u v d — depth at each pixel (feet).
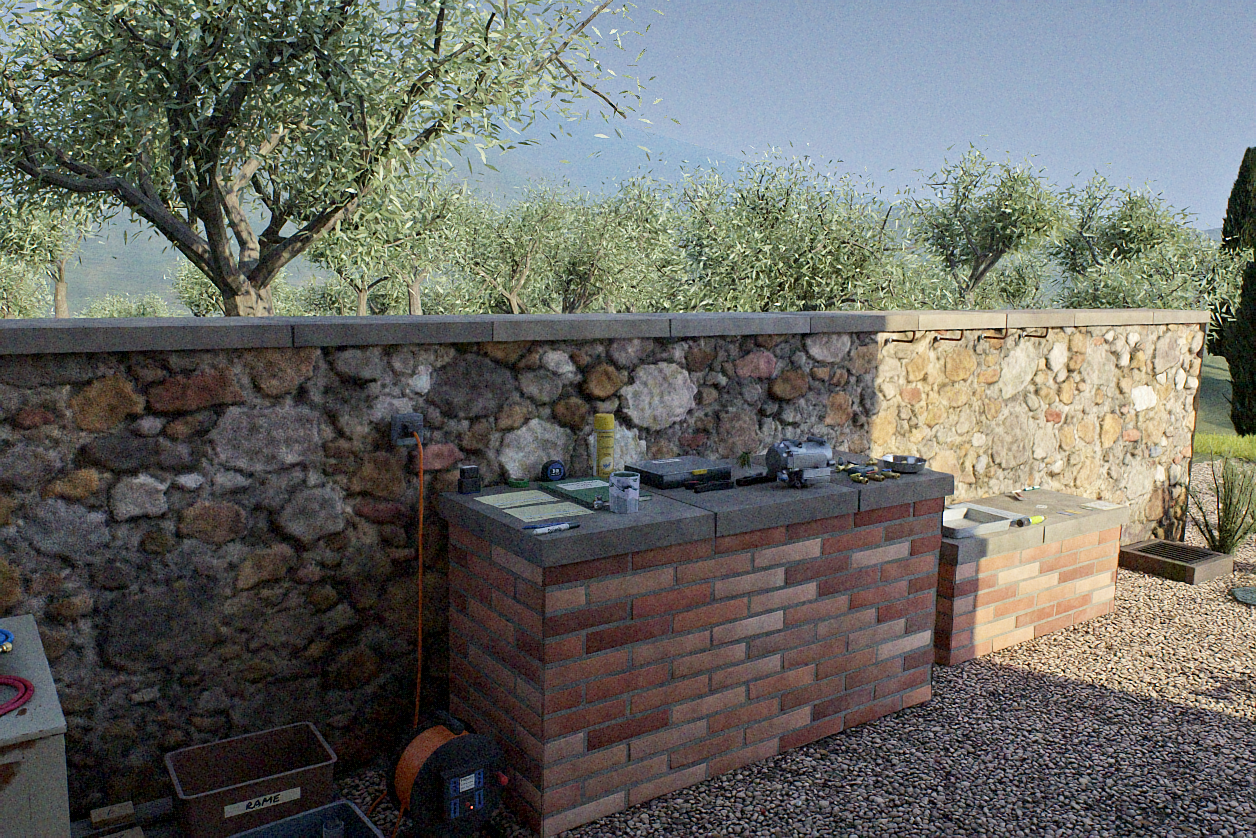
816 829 8.584
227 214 26.660
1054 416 15.447
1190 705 11.252
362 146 19.931
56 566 7.732
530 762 8.416
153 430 7.974
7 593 7.523
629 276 59.380
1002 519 12.759
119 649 7.999
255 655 8.703
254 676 8.683
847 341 12.542
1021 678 11.945
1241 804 9.142
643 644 8.714
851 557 10.166
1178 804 9.094
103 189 25.462
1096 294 70.893
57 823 5.636
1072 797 9.216
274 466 8.594
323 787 7.826
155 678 8.240
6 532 7.498
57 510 7.649
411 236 31.233
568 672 8.275
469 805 7.918
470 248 56.703
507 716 8.734
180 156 22.006
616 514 8.742
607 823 8.608
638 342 10.643
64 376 7.536
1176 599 15.031
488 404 9.675
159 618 8.162
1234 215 128.710
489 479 9.880
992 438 14.589
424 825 7.796
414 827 8.513
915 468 10.737
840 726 10.412
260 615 8.675
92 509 7.815
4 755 5.435
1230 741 10.382
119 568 7.956
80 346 7.525
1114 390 16.496
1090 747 10.172
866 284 40.298
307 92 22.171
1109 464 16.561
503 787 8.242
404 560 9.441
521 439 9.950
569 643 8.240
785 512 9.410
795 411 12.156
